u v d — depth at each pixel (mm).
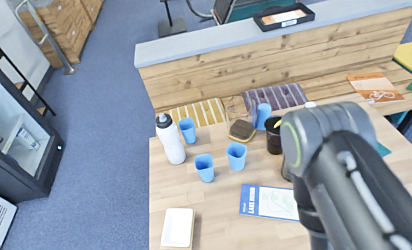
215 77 1494
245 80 1542
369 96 1391
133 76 2855
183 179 888
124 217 1629
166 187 877
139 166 1908
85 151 2128
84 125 2380
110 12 4587
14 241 1646
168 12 3457
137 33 3696
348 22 1348
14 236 1672
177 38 1469
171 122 798
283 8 1442
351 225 212
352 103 286
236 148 857
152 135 2122
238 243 705
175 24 3630
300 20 1317
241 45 1361
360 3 1374
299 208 346
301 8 1436
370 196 207
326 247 335
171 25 3596
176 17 3866
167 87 1499
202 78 1486
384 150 823
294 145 289
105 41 3695
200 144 990
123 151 2049
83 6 3850
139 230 1548
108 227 1599
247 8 2434
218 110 1466
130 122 2293
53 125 2466
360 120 268
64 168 2031
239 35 1361
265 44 1377
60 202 1801
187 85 1508
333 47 1453
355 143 250
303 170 284
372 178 222
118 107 2488
